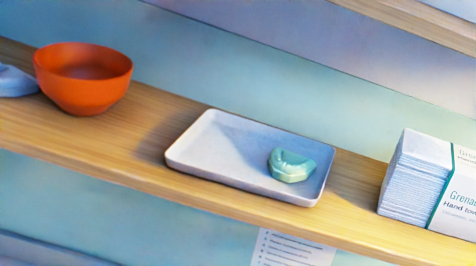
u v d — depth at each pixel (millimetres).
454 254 643
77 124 552
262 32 668
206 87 698
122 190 782
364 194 677
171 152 564
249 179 599
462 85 725
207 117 663
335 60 695
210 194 550
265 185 602
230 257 867
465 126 754
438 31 458
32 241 816
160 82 690
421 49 694
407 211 650
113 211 803
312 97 716
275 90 707
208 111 663
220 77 692
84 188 776
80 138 535
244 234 841
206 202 544
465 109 746
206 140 630
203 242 846
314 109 726
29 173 756
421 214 655
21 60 609
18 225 809
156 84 691
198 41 663
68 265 841
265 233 840
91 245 839
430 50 695
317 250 865
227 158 617
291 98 715
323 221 592
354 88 712
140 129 595
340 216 614
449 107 743
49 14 629
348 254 876
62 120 547
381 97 722
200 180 563
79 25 640
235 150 638
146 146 573
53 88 519
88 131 551
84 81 523
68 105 539
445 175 625
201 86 697
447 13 518
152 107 645
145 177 528
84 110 556
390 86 720
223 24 659
